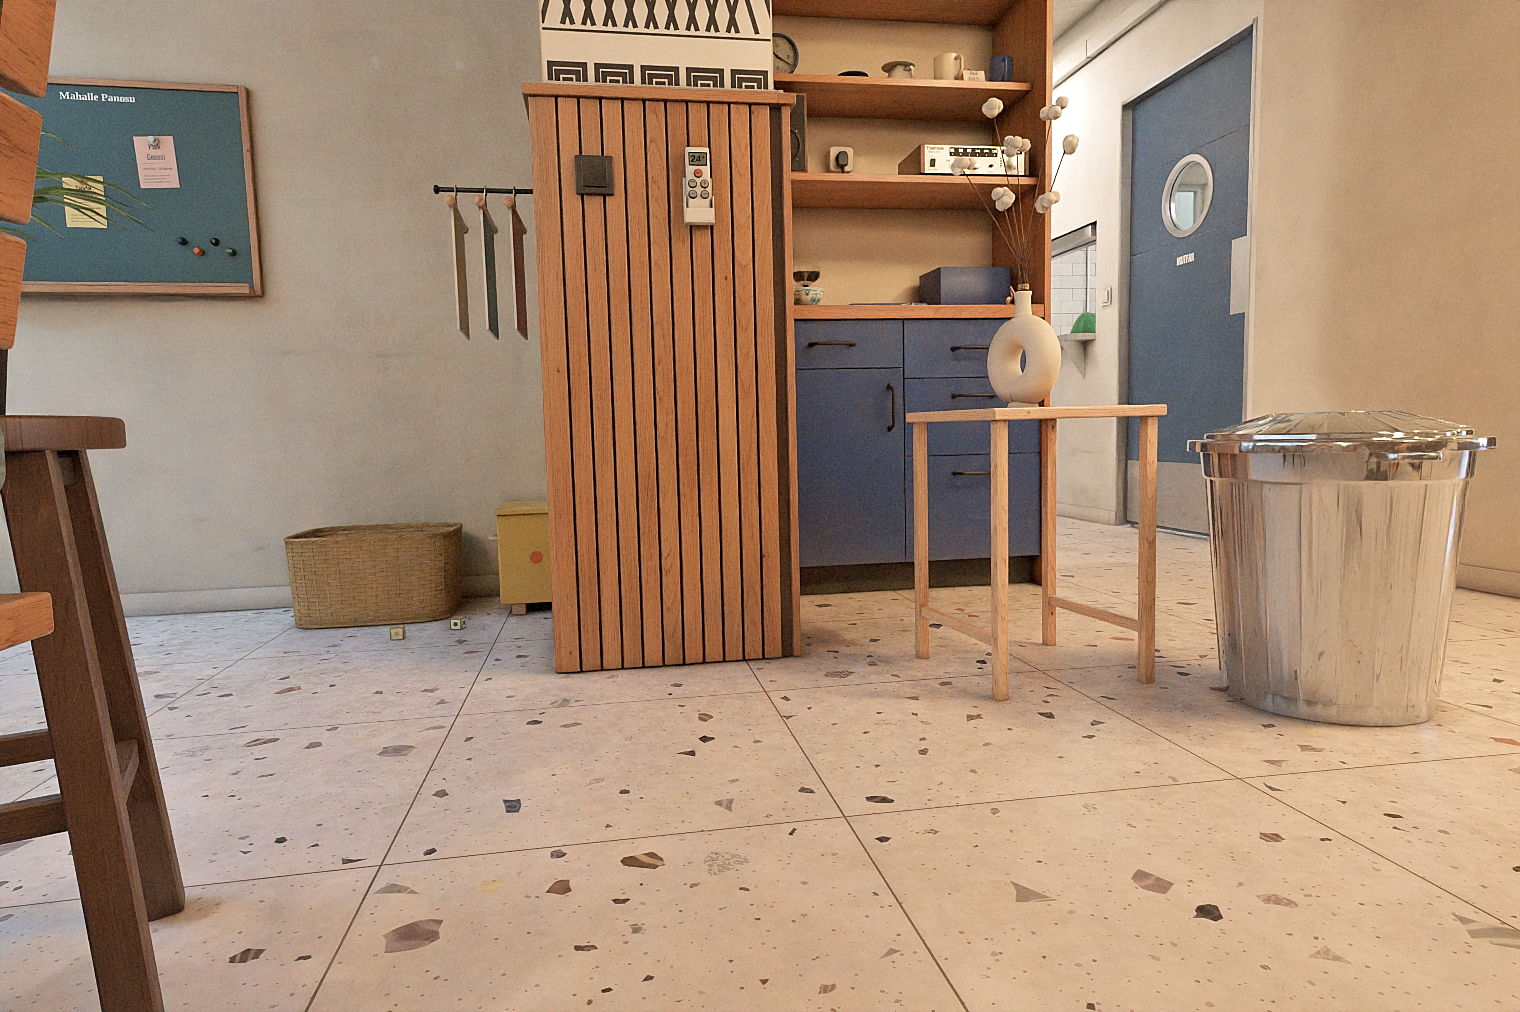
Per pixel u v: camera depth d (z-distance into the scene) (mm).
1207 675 1851
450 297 2877
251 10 2718
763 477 2020
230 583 2832
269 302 2788
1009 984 852
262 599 2845
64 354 2704
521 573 2630
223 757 1521
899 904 996
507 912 1002
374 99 2794
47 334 2692
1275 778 1321
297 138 2765
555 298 1912
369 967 907
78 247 2675
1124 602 2606
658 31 1933
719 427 1994
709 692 1814
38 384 2699
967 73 2815
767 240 1980
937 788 1309
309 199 2784
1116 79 4354
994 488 1684
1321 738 1480
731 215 1980
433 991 865
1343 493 1480
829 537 2765
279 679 2004
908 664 1988
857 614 2529
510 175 2879
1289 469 1516
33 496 755
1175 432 4067
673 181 1935
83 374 2717
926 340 2769
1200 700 1689
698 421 1986
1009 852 1110
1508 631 2168
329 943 952
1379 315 2953
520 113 2870
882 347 2747
